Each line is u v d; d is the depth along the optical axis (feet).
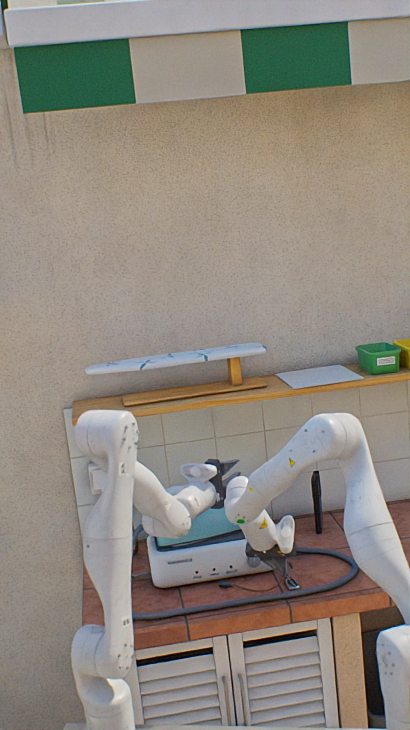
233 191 7.773
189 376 8.046
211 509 7.265
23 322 7.713
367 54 7.023
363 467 5.349
